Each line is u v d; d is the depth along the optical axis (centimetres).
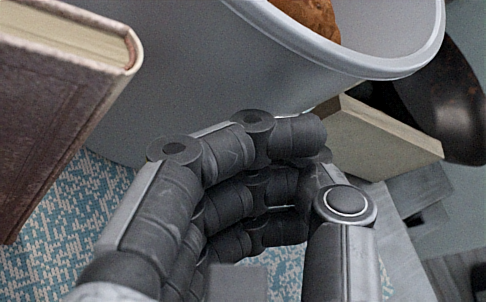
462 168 129.1
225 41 20.4
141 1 20.5
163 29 21.2
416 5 31.8
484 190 125.2
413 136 48.4
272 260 43.2
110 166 37.0
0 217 24.2
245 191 20.3
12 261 30.0
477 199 127.0
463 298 199.3
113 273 12.1
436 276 193.8
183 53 22.0
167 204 14.7
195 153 17.0
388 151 49.8
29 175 19.0
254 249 22.9
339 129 45.7
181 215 15.0
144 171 16.1
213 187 20.0
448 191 91.9
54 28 12.3
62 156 17.8
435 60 89.7
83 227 33.7
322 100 27.8
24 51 11.3
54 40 12.1
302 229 22.9
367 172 55.4
